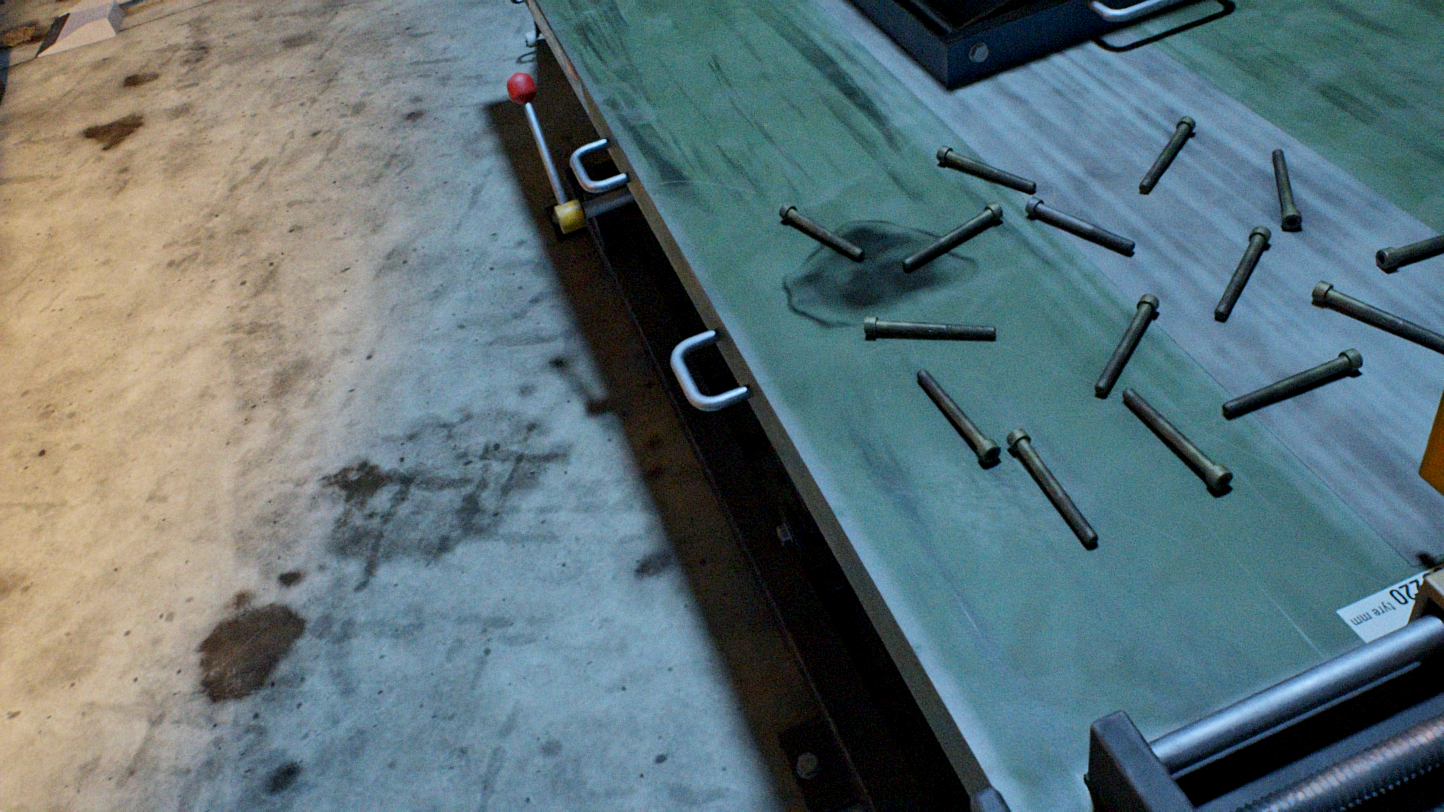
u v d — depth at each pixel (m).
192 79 2.724
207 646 1.465
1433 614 0.546
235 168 2.367
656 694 1.293
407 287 1.950
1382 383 0.696
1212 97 0.939
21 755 1.396
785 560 1.313
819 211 0.928
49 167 2.530
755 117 1.049
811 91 1.064
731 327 0.846
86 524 1.672
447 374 1.765
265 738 1.348
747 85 1.093
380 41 2.681
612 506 1.508
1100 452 0.699
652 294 1.708
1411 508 0.631
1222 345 0.743
